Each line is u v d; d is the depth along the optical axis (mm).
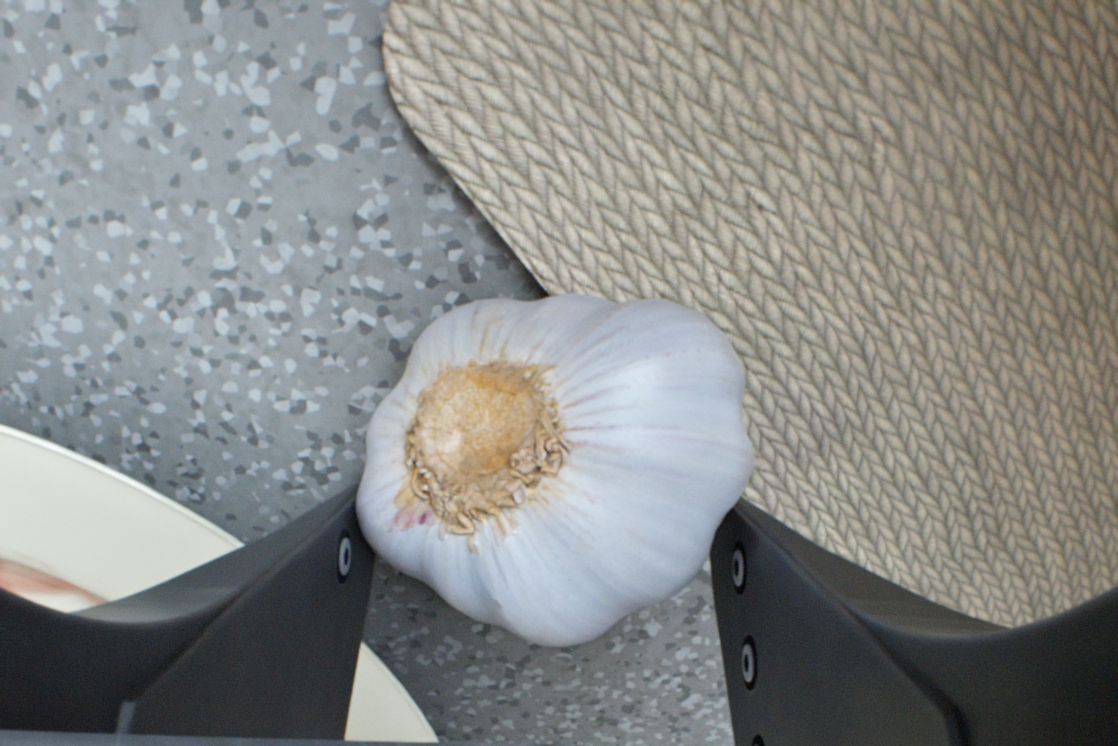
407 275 139
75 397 152
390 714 188
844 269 135
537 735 233
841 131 117
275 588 101
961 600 192
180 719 76
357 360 151
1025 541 179
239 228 130
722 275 136
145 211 126
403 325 146
